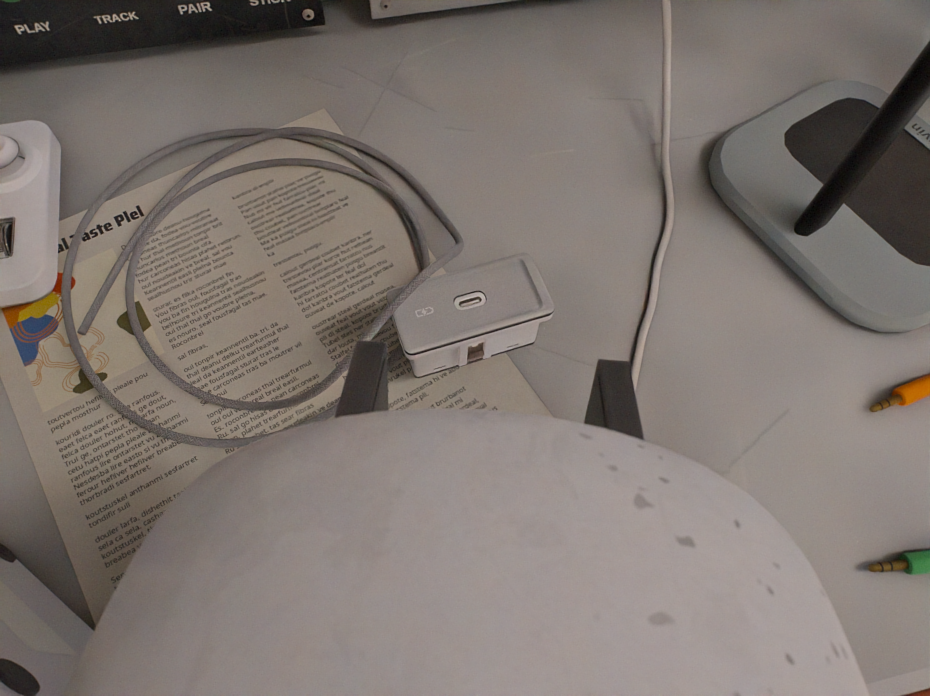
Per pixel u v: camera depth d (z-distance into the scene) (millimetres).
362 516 56
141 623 55
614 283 307
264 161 328
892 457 274
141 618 56
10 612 193
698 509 61
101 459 265
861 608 248
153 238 311
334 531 55
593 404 98
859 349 295
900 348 296
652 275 306
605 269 310
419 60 367
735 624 52
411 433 64
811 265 301
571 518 56
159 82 355
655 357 291
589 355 291
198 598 54
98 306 292
